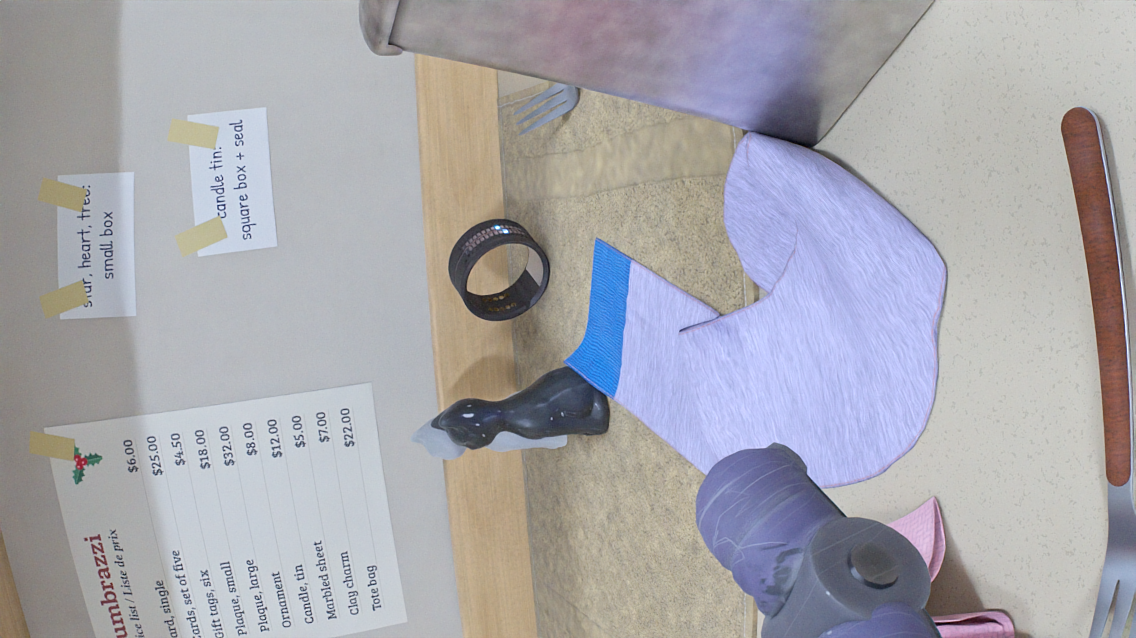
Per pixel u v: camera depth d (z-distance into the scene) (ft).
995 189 0.884
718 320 1.333
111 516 1.868
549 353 2.044
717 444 1.365
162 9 1.876
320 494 2.119
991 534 0.915
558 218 1.954
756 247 1.291
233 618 2.015
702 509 0.248
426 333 2.238
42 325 1.783
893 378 1.048
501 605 2.315
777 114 1.088
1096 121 0.714
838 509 0.236
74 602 1.818
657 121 1.530
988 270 0.907
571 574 2.078
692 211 1.458
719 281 1.405
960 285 0.950
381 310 2.181
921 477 1.029
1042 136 0.810
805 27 0.944
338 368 2.136
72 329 1.821
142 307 1.903
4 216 1.723
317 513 2.117
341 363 2.139
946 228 0.963
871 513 1.120
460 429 1.677
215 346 1.991
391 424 2.205
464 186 2.218
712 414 1.349
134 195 1.880
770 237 1.264
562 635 2.174
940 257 0.977
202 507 1.979
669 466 1.603
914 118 0.990
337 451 2.137
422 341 2.234
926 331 0.992
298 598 2.096
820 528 0.223
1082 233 0.734
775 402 1.300
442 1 0.829
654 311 1.591
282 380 2.072
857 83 1.050
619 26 0.905
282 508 2.074
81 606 1.827
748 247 1.307
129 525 1.890
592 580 1.967
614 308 1.733
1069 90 0.765
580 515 1.995
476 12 0.852
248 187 2.007
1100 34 0.711
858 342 1.108
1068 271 0.797
